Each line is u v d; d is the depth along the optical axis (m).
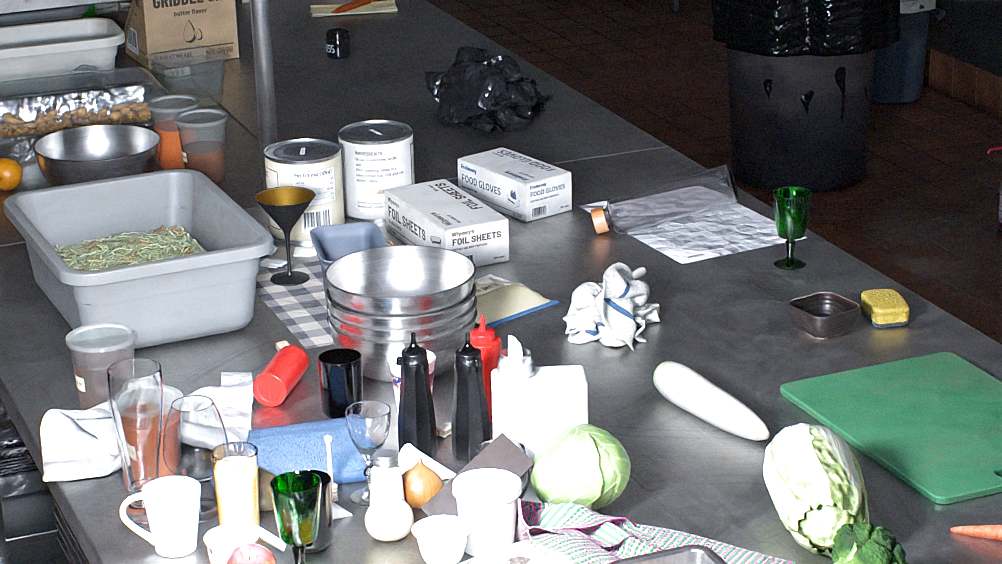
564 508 3.518
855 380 4.023
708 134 8.563
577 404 3.669
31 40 5.971
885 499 3.616
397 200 4.775
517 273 4.601
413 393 3.751
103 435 3.838
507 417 3.672
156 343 4.276
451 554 3.408
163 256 4.527
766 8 7.617
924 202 7.775
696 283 4.523
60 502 3.736
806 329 4.228
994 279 7.083
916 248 7.358
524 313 4.362
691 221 4.864
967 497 3.604
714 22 7.857
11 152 5.330
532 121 5.579
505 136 5.469
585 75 9.361
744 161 7.965
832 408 3.914
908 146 8.360
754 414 3.829
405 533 3.512
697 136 8.543
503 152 5.066
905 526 3.529
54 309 4.482
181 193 4.687
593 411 3.960
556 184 4.908
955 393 3.960
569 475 3.511
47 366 4.214
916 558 3.431
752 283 4.515
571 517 3.511
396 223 4.802
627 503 3.625
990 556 3.432
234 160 5.347
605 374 4.110
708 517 3.573
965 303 6.902
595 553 3.371
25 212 4.570
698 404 3.895
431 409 3.776
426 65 6.080
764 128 7.847
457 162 5.290
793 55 7.657
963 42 8.810
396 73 6.014
